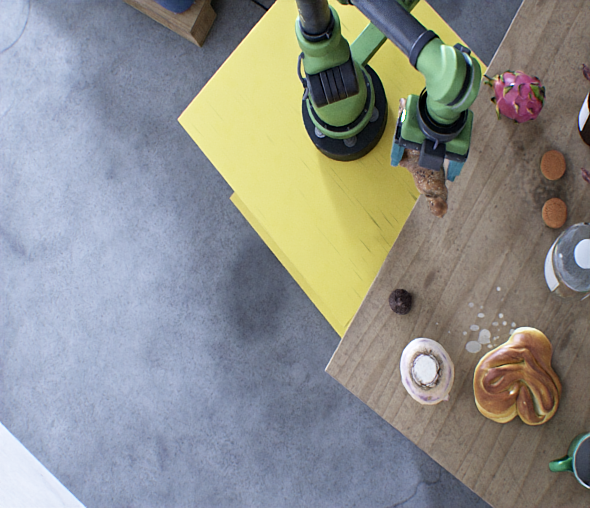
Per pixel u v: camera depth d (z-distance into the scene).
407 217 1.651
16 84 2.671
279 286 2.439
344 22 1.716
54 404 2.528
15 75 2.675
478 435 1.445
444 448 1.453
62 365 2.536
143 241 2.529
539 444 1.424
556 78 1.484
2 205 2.632
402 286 1.496
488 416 1.417
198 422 2.440
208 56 2.555
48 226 2.594
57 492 2.421
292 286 2.432
